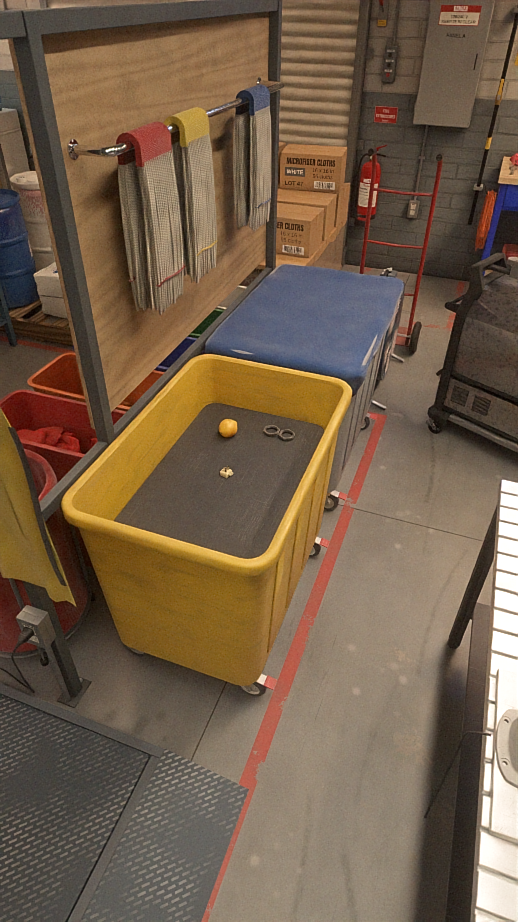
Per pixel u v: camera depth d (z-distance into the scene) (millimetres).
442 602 2232
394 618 2175
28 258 3785
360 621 2164
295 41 4035
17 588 1769
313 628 2139
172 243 1620
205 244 1820
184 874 1533
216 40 1883
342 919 1476
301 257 3061
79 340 1541
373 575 2332
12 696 1879
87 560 2326
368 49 3944
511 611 1297
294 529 1679
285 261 3016
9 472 1220
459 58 3723
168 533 1652
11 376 3484
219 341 2179
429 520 2572
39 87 1176
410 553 2423
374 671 2007
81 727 1799
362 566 2367
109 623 2150
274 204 2633
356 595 2255
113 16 1342
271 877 1544
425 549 2440
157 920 1455
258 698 1929
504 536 1473
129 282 1726
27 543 1370
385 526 2542
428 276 4708
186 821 1622
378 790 1712
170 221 1581
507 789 994
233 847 1597
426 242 3371
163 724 1860
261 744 1812
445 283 4600
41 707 1851
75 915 1440
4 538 1392
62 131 1322
